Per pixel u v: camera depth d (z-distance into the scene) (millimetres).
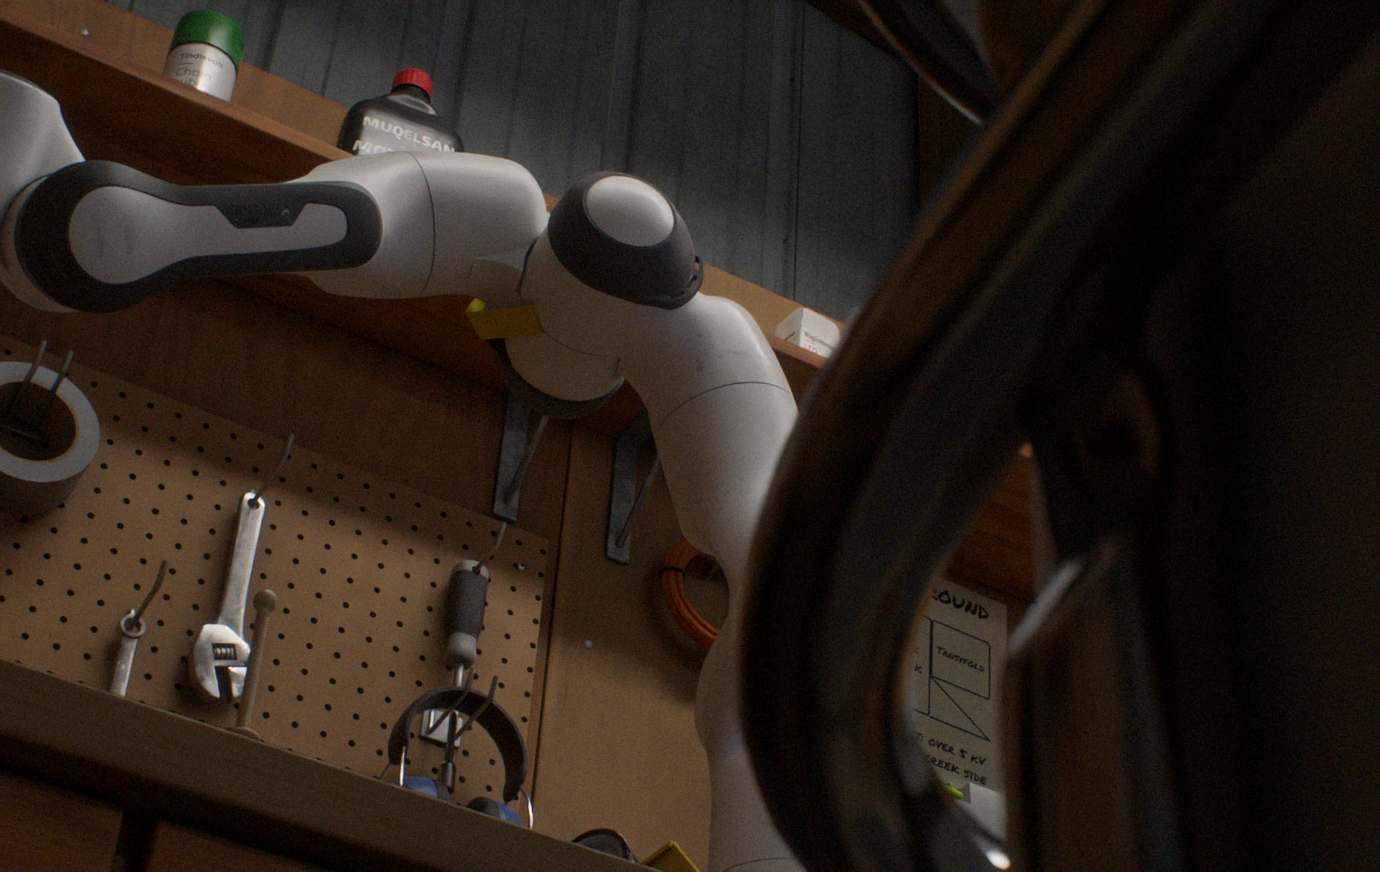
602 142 2761
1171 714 207
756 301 2453
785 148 2949
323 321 2131
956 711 2283
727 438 1646
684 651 2147
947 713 2275
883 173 3013
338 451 2064
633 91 2849
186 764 1043
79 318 1996
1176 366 234
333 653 1921
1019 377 242
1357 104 234
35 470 1796
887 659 290
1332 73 210
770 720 303
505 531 2084
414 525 2035
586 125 2761
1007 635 2380
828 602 278
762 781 321
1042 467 246
